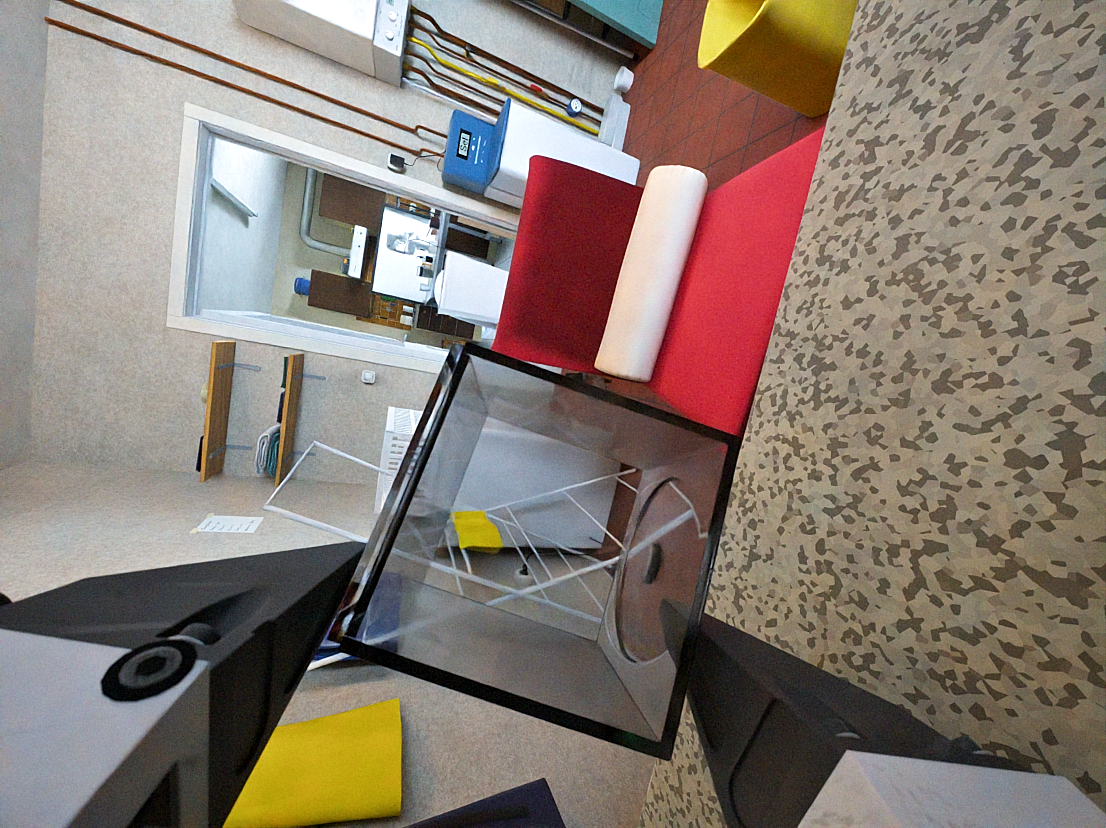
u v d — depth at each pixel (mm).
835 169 195
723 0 1105
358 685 1049
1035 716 115
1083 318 117
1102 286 114
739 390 859
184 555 1422
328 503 2064
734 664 88
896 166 170
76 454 1920
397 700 949
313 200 4879
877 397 165
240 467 2174
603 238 1145
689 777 225
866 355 171
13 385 1723
